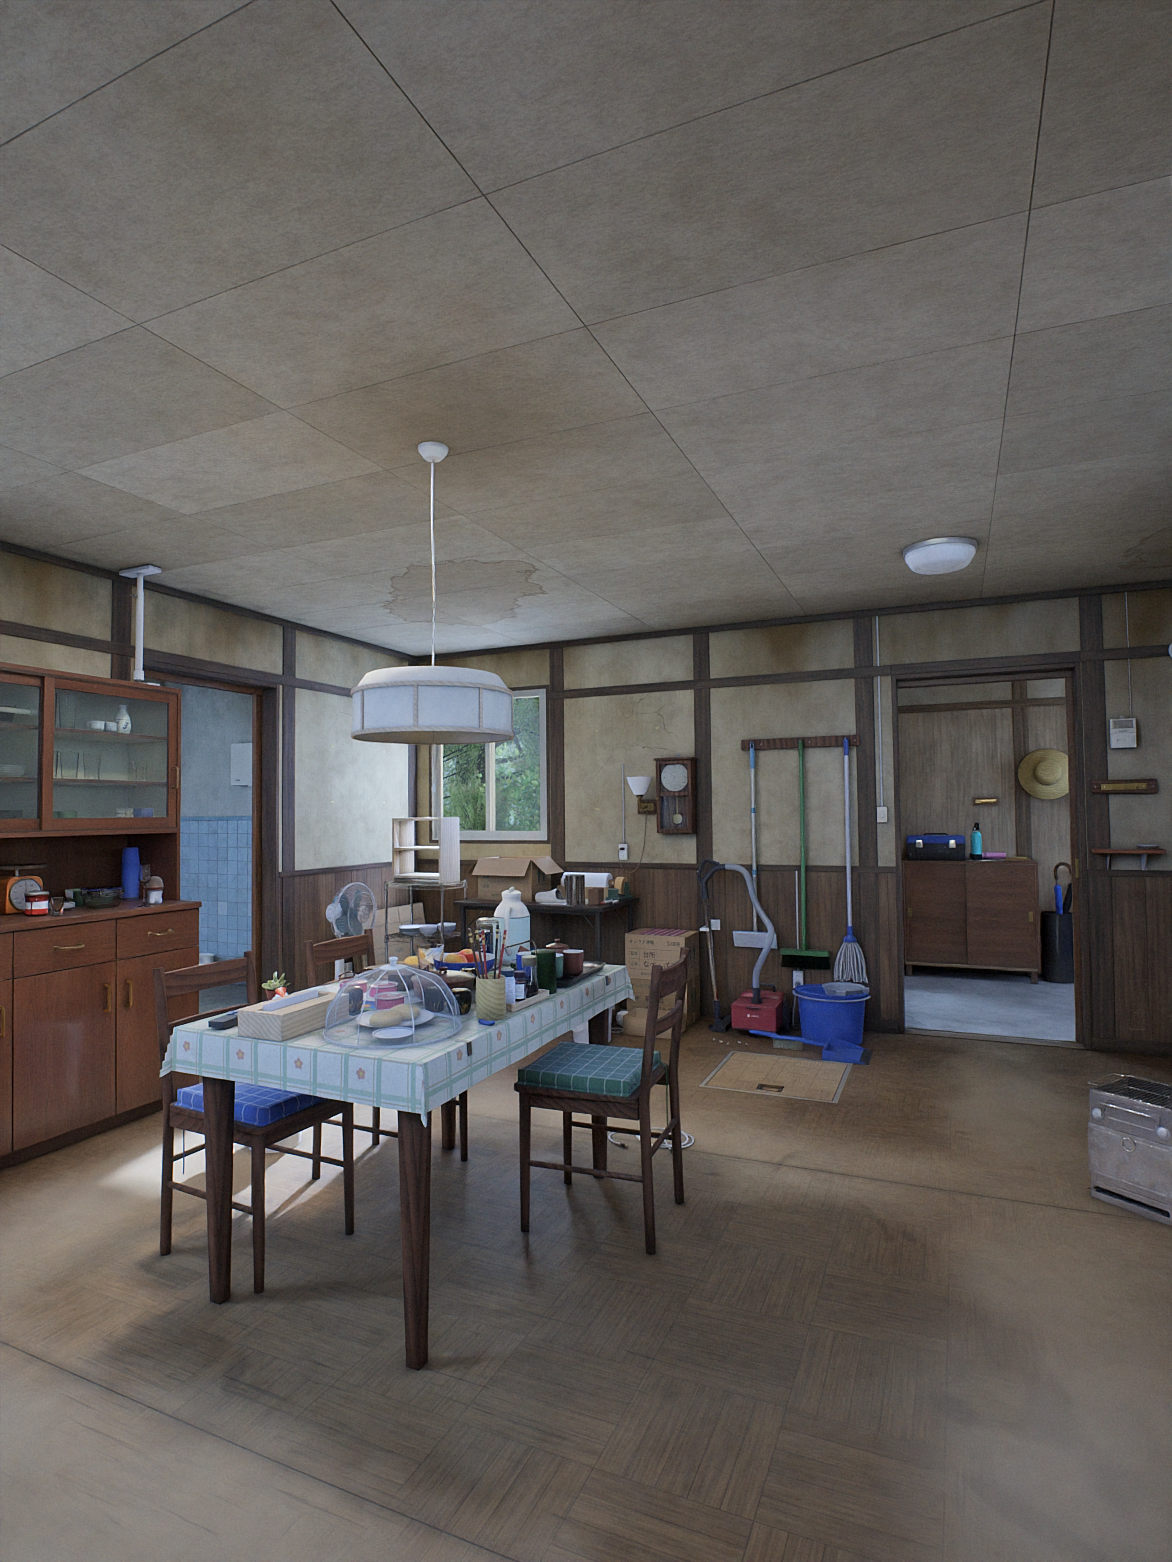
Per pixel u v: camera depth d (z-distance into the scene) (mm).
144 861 3929
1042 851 6325
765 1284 2245
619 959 5486
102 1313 2124
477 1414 1762
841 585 4349
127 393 2276
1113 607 4383
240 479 2884
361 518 3288
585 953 5588
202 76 1287
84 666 3821
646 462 2789
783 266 1776
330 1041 2024
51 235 1640
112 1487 1558
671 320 1974
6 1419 1736
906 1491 1538
